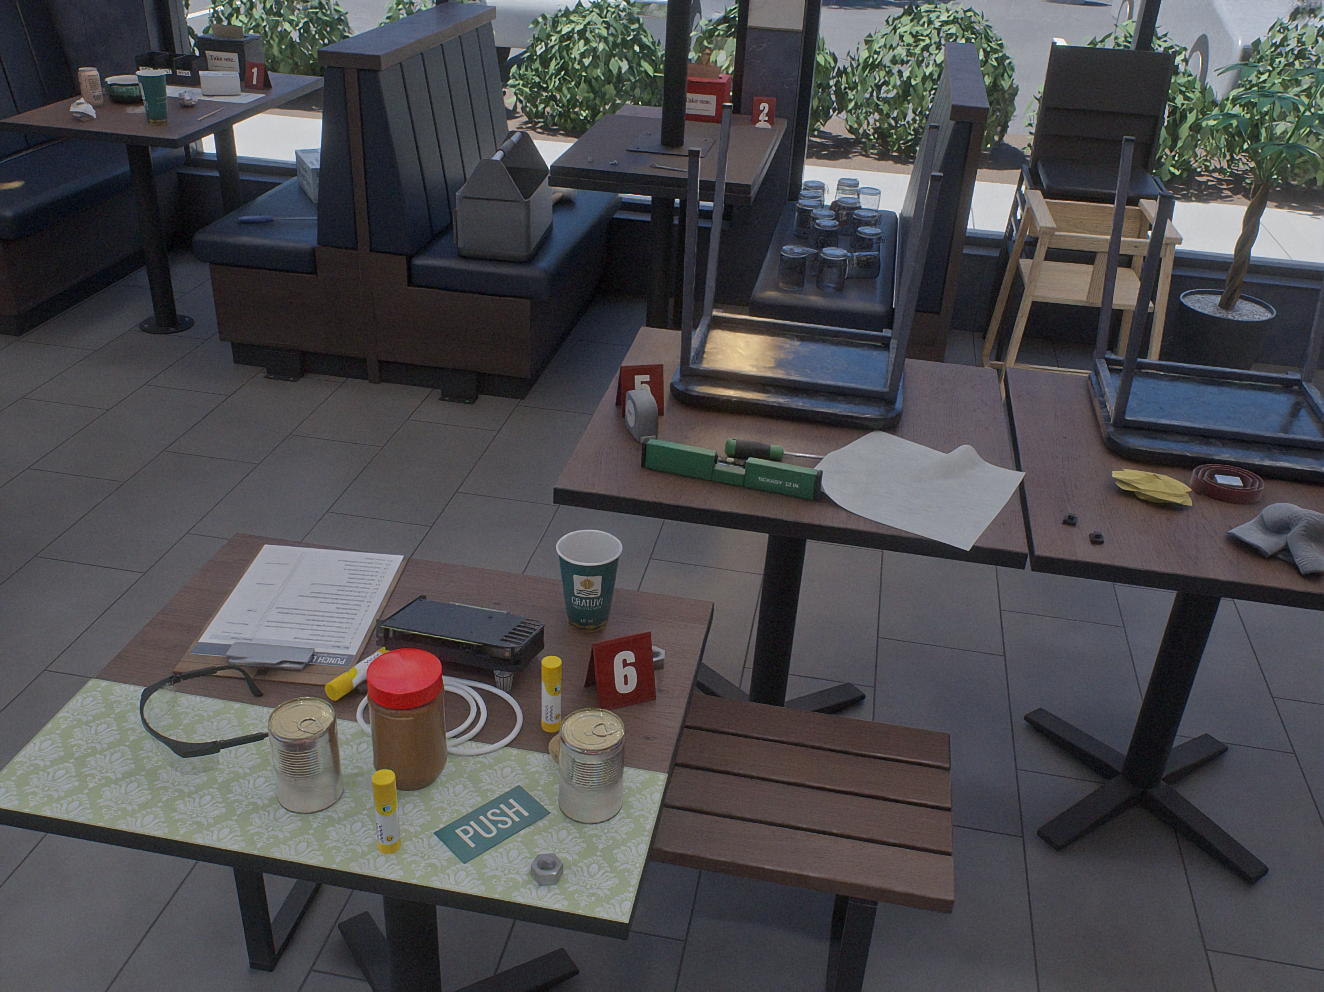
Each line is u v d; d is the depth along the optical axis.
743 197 3.587
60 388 3.969
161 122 3.978
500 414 3.956
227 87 4.385
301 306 4.026
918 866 1.721
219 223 4.077
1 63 4.620
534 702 1.574
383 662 1.390
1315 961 2.173
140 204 4.221
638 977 2.073
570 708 1.567
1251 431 2.193
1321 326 2.388
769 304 3.719
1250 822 2.473
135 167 4.157
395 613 1.640
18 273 4.228
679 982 2.068
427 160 3.963
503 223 3.821
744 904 2.223
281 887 2.207
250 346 4.159
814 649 2.916
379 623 1.615
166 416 3.829
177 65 4.518
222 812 1.379
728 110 2.513
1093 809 2.425
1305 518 1.869
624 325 4.691
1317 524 1.869
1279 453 2.162
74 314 4.523
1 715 2.576
